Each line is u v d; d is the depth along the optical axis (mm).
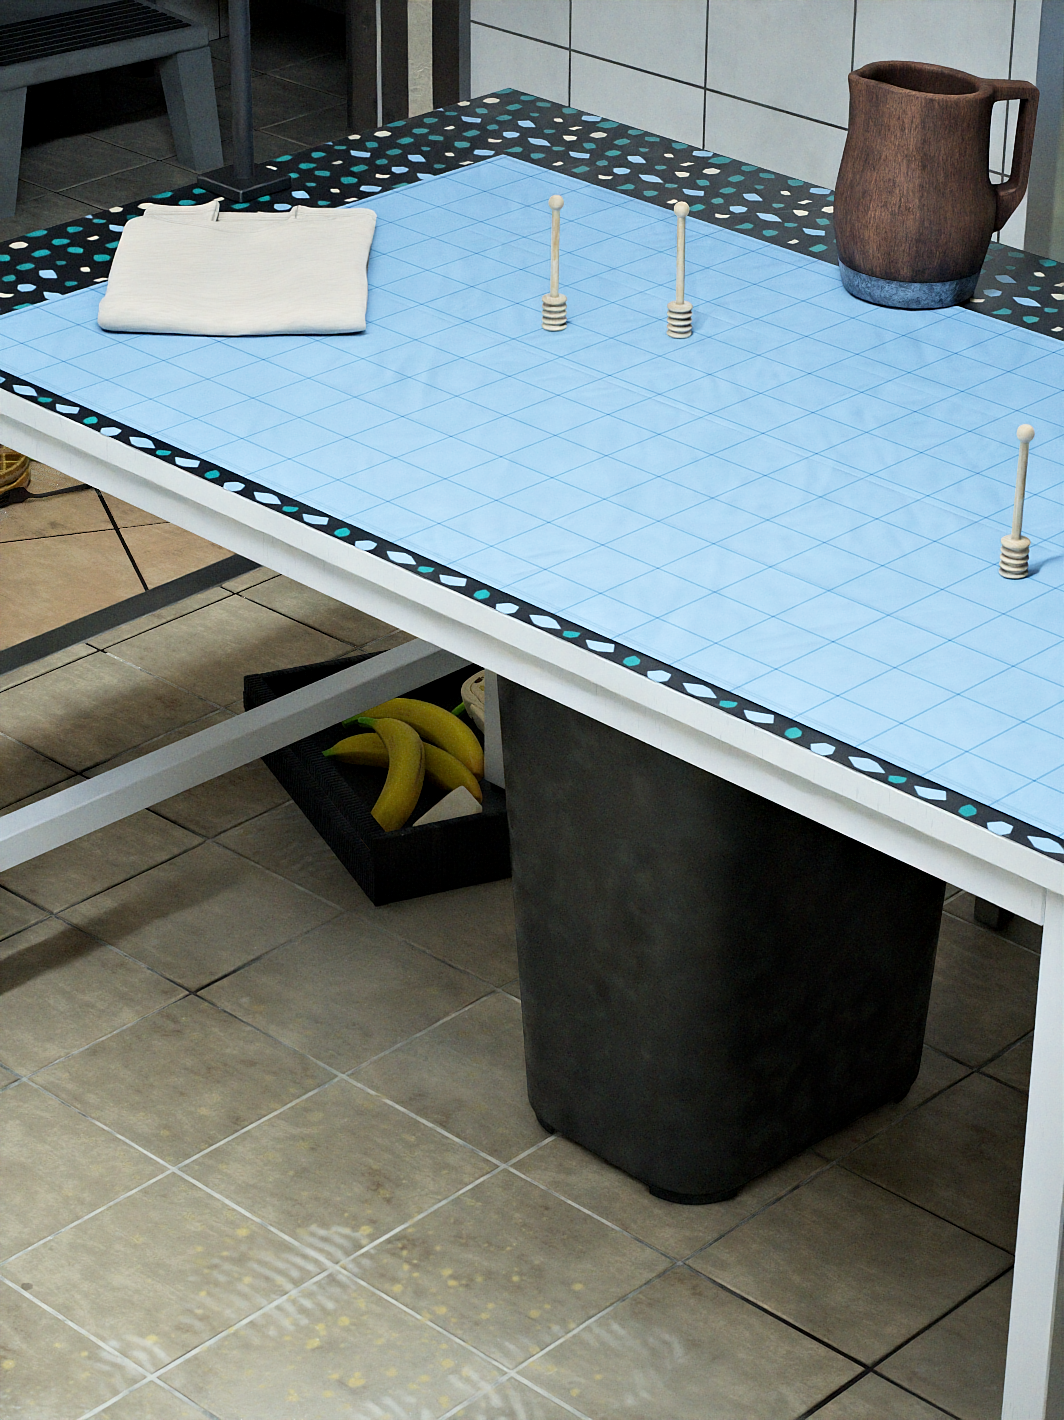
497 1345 2905
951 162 2833
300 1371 2875
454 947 3452
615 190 3145
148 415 2690
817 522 2527
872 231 2858
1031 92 2872
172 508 2648
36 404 2714
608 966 3002
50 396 2725
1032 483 2588
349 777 3726
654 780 2861
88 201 5320
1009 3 3558
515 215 3083
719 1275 2991
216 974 3406
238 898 3531
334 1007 3355
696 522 2526
